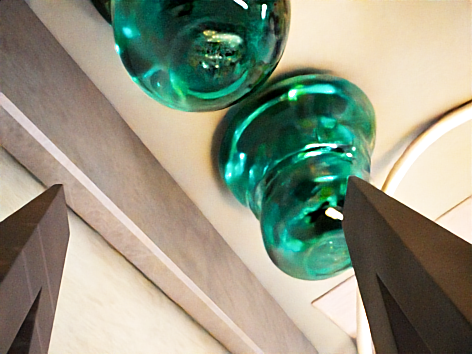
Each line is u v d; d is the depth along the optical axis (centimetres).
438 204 40.2
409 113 33.7
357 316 34.9
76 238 24.6
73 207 24.3
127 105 29.3
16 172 22.4
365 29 29.1
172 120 30.5
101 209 24.7
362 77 31.1
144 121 30.2
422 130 34.9
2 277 9.0
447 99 33.5
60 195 11.6
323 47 29.3
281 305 45.0
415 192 38.8
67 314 22.0
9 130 21.1
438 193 39.4
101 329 23.7
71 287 22.9
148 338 27.2
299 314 46.5
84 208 24.5
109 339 24.0
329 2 27.6
